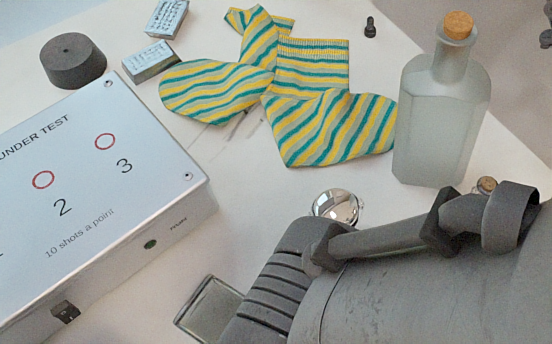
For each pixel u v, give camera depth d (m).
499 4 0.597
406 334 0.103
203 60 0.535
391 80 0.533
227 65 0.527
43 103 0.504
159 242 0.415
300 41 0.552
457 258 0.100
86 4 0.575
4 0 0.574
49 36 0.548
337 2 0.588
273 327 0.173
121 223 0.382
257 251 0.434
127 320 0.402
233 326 0.180
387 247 0.124
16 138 0.416
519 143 0.499
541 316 0.068
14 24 0.556
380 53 0.551
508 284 0.080
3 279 0.358
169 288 0.416
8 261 0.364
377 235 0.126
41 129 0.420
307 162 0.473
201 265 0.427
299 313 0.152
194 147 0.484
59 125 0.423
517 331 0.071
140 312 0.406
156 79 0.523
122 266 0.400
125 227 0.380
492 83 0.536
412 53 0.553
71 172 0.402
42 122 0.424
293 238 0.194
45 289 0.355
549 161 0.490
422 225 0.108
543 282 0.070
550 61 0.555
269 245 0.437
